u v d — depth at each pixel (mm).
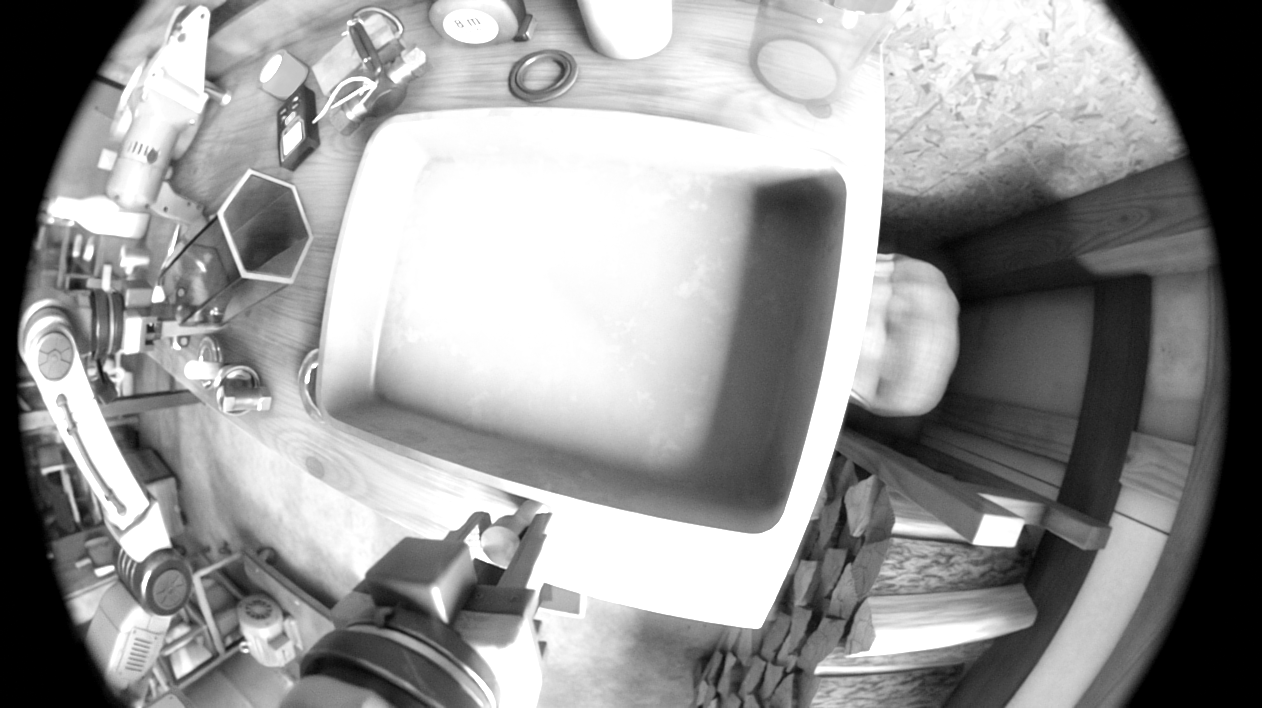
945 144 488
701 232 266
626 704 1222
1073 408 458
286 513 1370
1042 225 476
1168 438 210
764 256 262
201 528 1546
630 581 289
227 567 1523
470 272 287
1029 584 429
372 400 296
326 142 303
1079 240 375
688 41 259
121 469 159
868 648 410
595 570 292
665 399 275
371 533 1299
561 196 276
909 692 469
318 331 312
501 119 224
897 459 566
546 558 211
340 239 239
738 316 267
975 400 790
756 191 258
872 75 241
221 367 307
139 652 128
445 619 114
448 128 238
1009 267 592
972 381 839
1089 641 237
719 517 234
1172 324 217
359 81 248
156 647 155
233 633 1359
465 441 272
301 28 281
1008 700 332
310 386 306
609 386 279
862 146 249
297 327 316
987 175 497
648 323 274
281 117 286
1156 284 250
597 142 242
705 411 273
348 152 300
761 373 267
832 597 574
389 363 300
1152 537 196
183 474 1539
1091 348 412
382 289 292
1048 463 501
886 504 528
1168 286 222
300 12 248
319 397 248
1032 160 379
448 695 81
